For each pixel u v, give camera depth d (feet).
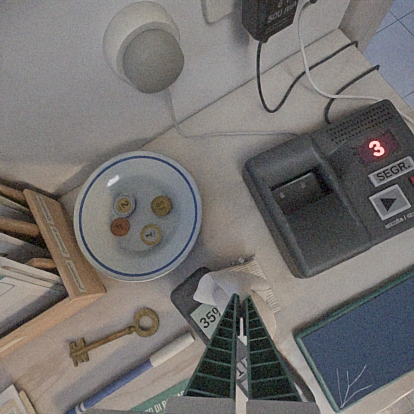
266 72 1.104
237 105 1.087
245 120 1.071
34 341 0.983
